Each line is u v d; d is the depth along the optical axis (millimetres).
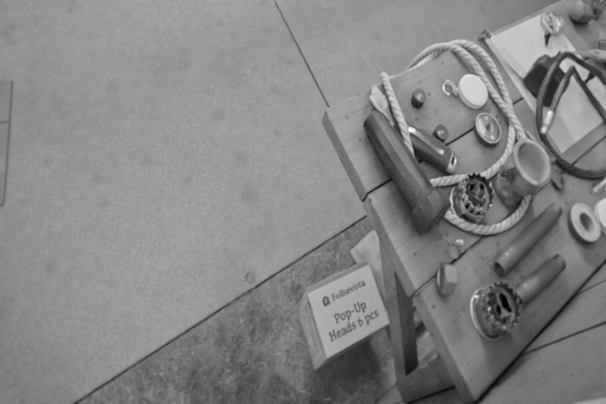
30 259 1187
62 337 1131
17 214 1227
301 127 1624
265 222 1423
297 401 1219
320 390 1249
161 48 1602
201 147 1475
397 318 786
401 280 577
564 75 726
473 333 547
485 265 596
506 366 541
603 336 413
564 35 888
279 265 1374
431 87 715
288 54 1760
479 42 801
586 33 914
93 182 1323
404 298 777
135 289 1227
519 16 2325
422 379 764
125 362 1145
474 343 542
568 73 725
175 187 1388
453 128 690
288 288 1359
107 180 1337
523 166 654
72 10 1566
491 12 2269
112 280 1220
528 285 579
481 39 806
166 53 1599
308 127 1633
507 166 602
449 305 555
